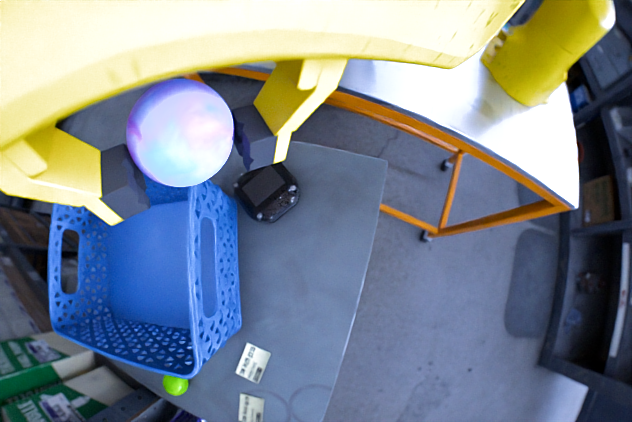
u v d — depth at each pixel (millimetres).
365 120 1194
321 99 59
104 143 1350
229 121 61
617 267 729
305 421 223
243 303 260
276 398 233
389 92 313
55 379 171
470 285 981
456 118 298
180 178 57
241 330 254
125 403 194
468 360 899
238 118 65
